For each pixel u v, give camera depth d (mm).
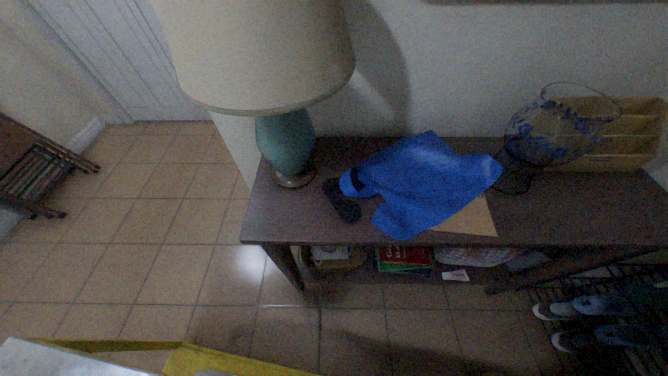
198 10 235
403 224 503
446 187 586
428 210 528
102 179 1658
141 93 1812
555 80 587
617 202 561
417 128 725
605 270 1033
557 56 539
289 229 532
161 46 1528
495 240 508
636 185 590
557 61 548
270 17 241
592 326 971
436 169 624
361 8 468
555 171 619
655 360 872
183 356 913
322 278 1035
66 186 1624
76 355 444
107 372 427
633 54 532
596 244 499
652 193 575
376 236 518
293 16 250
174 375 878
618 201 562
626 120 572
